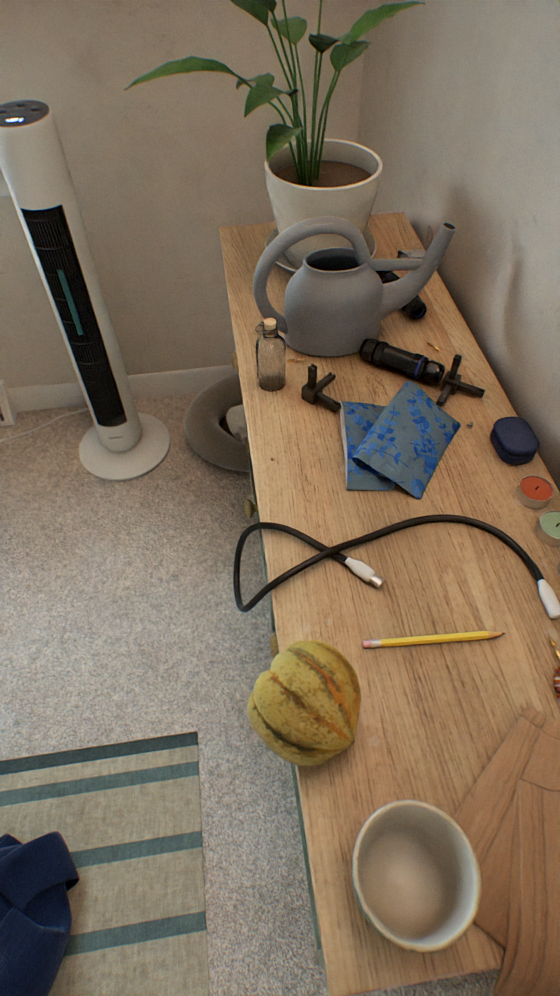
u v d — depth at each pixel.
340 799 0.491
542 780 0.486
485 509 0.677
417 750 0.514
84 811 1.191
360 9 1.246
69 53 1.231
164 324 1.773
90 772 1.237
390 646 0.575
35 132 1.083
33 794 1.212
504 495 0.690
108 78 1.275
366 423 0.749
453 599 0.606
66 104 1.300
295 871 1.129
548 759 0.497
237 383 1.839
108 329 1.461
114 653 1.407
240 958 1.048
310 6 1.230
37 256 1.269
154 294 1.691
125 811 1.191
